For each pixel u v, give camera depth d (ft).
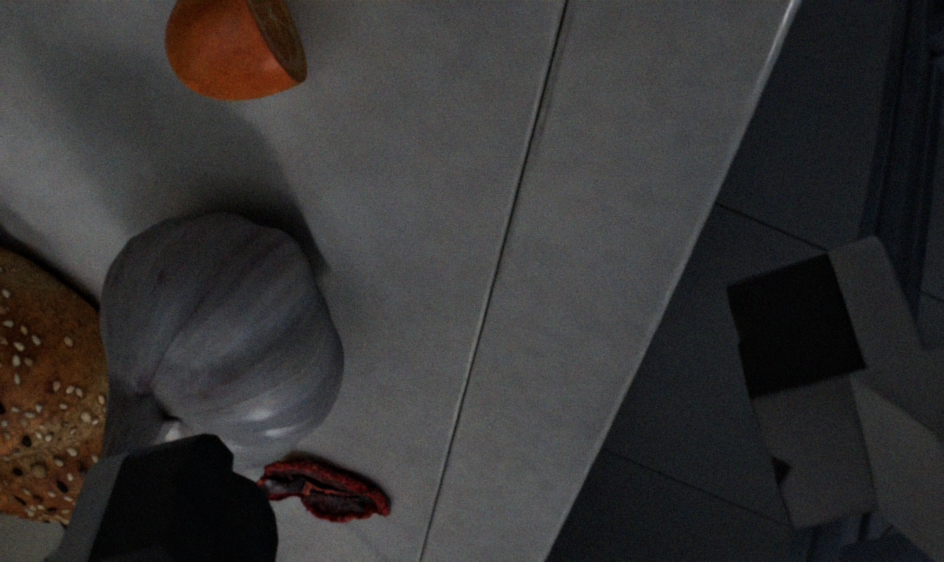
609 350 0.719
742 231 4.527
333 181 0.710
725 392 5.265
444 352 0.791
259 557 0.375
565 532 6.754
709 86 0.546
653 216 0.623
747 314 0.295
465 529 0.963
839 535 1.956
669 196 0.608
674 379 5.347
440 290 0.744
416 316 0.775
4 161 0.853
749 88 0.537
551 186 0.638
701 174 0.588
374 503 0.965
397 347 0.810
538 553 0.943
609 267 0.665
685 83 0.551
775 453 0.282
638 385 5.486
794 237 4.439
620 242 0.647
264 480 0.989
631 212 0.627
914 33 3.157
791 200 4.310
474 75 0.603
